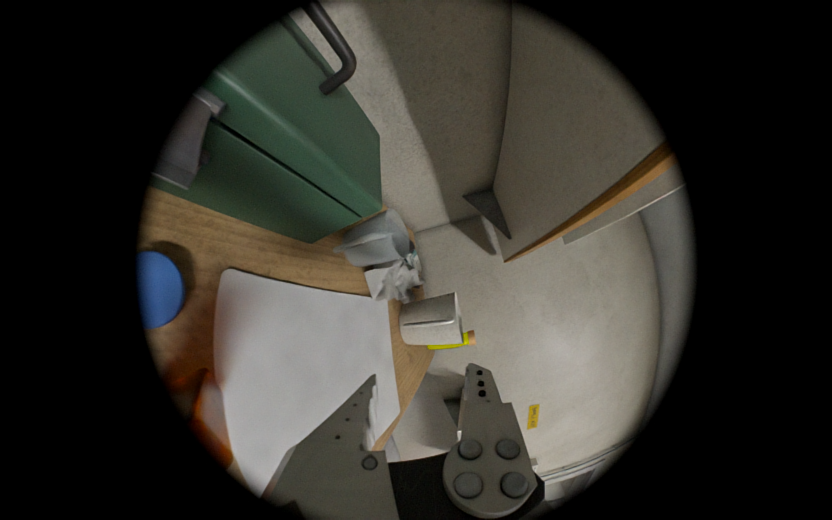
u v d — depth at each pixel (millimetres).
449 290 664
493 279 606
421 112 190
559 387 399
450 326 321
